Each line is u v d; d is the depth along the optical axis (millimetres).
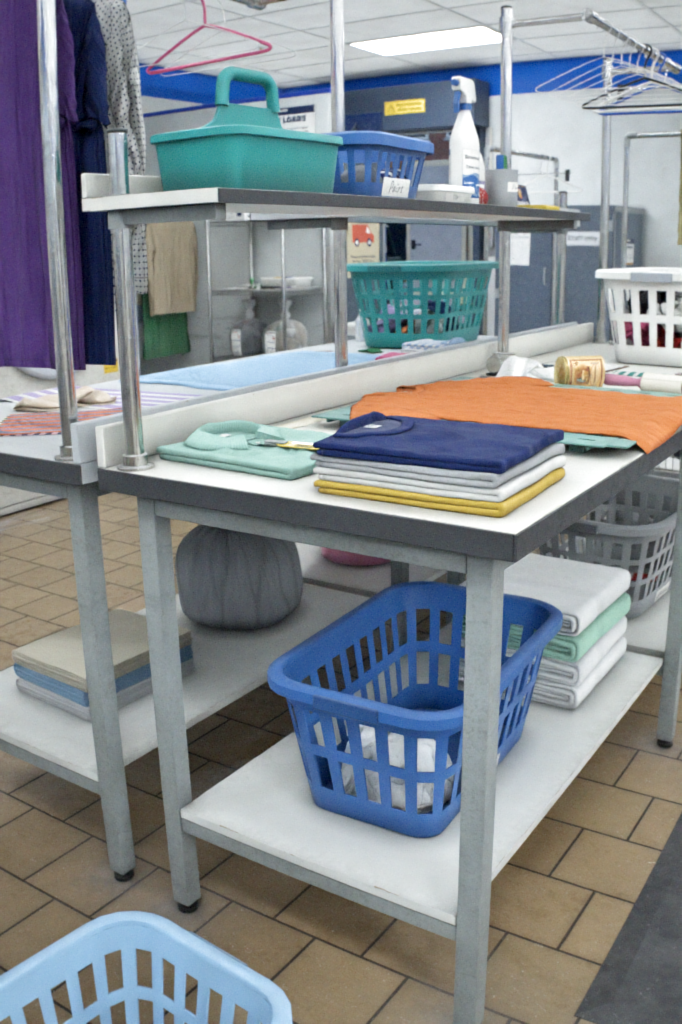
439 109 8333
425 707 2148
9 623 3319
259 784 1851
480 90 8213
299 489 1442
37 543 4229
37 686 2189
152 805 2220
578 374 2321
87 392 2239
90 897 1885
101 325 1751
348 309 6338
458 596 2094
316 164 1585
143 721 2102
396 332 3284
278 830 1700
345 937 1776
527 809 1753
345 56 7890
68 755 1955
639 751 2428
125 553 4078
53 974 1362
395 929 1796
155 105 8086
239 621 2549
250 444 1684
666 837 2060
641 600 2627
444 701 2129
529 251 7682
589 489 1426
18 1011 1311
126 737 2032
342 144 1620
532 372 2518
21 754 2027
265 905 1869
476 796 1386
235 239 6447
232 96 8889
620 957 1689
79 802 2228
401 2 6057
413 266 3131
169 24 6498
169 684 1702
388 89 8550
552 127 8130
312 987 1646
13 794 2255
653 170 7759
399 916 1532
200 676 2326
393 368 2342
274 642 2523
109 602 3516
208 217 1383
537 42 7302
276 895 1900
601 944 1735
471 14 6392
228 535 2530
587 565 2372
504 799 1787
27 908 1844
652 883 1899
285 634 2574
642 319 2800
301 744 1726
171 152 1496
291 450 1603
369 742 1782
